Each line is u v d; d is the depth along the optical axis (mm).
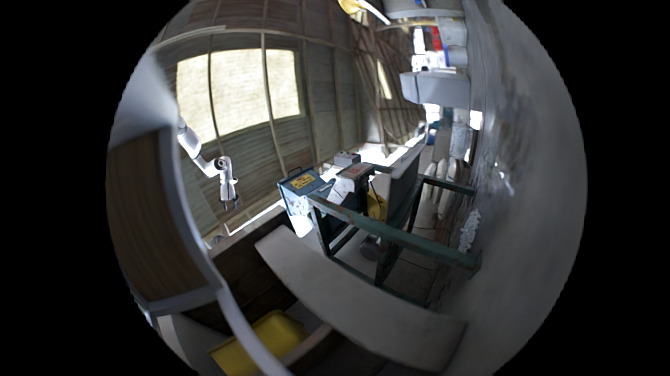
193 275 185
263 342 193
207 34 508
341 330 218
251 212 2125
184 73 638
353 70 3340
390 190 462
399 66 6157
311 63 2291
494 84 310
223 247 368
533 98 82
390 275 922
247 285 444
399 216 550
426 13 457
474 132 730
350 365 371
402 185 573
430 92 1241
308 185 1200
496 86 294
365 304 274
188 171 1152
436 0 283
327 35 2253
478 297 189
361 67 3423
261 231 480
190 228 172
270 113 1926
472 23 241
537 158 111
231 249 384
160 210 126
